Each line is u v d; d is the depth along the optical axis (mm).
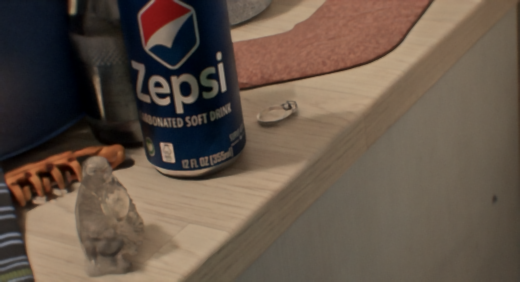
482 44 866
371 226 749
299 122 696
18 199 636
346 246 722
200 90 622
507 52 915
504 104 928
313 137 677
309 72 754
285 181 635
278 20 852
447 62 799
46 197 651
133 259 581
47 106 691
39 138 695
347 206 714
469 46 829
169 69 614
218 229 597
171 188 642
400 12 825
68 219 626
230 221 603
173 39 606
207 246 583
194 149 637
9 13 654
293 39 803
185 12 601
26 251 601
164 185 647
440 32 794
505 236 981
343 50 776
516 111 955
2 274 579
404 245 800
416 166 796
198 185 642
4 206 622
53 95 692
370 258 755
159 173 660
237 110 647
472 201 900
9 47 659
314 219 680
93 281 568
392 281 792
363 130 703
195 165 641
